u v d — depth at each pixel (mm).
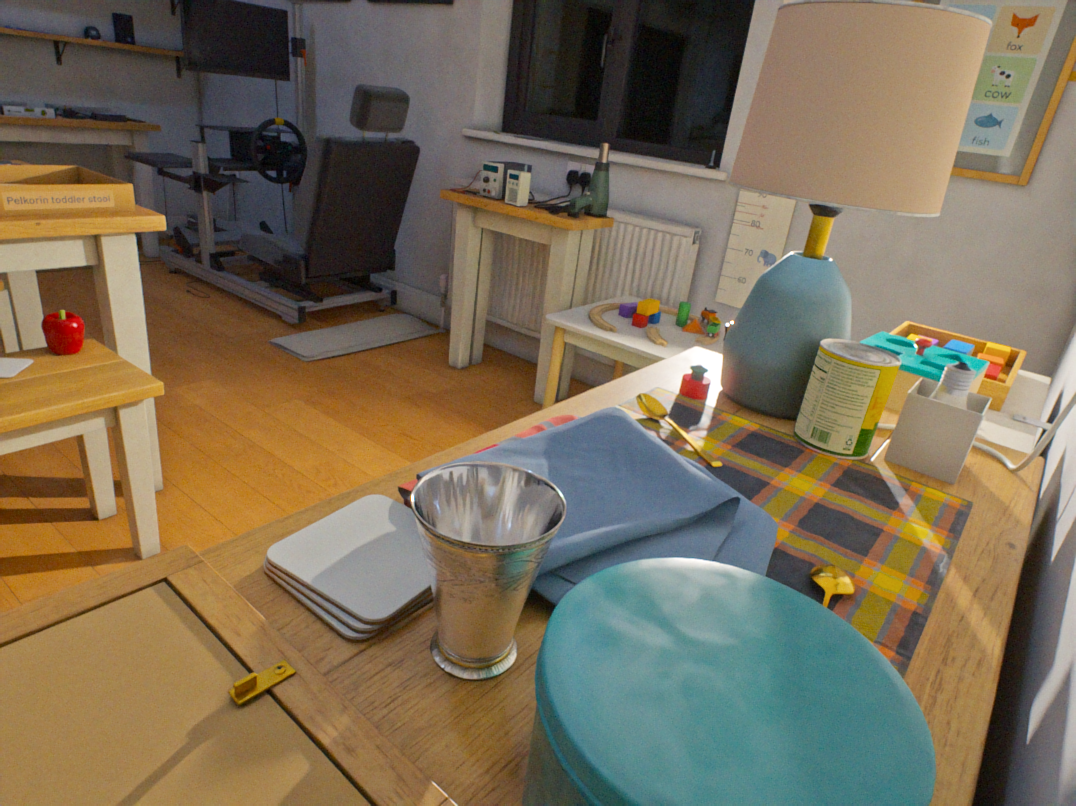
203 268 3551
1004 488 667
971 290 2041
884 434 757
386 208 3137
